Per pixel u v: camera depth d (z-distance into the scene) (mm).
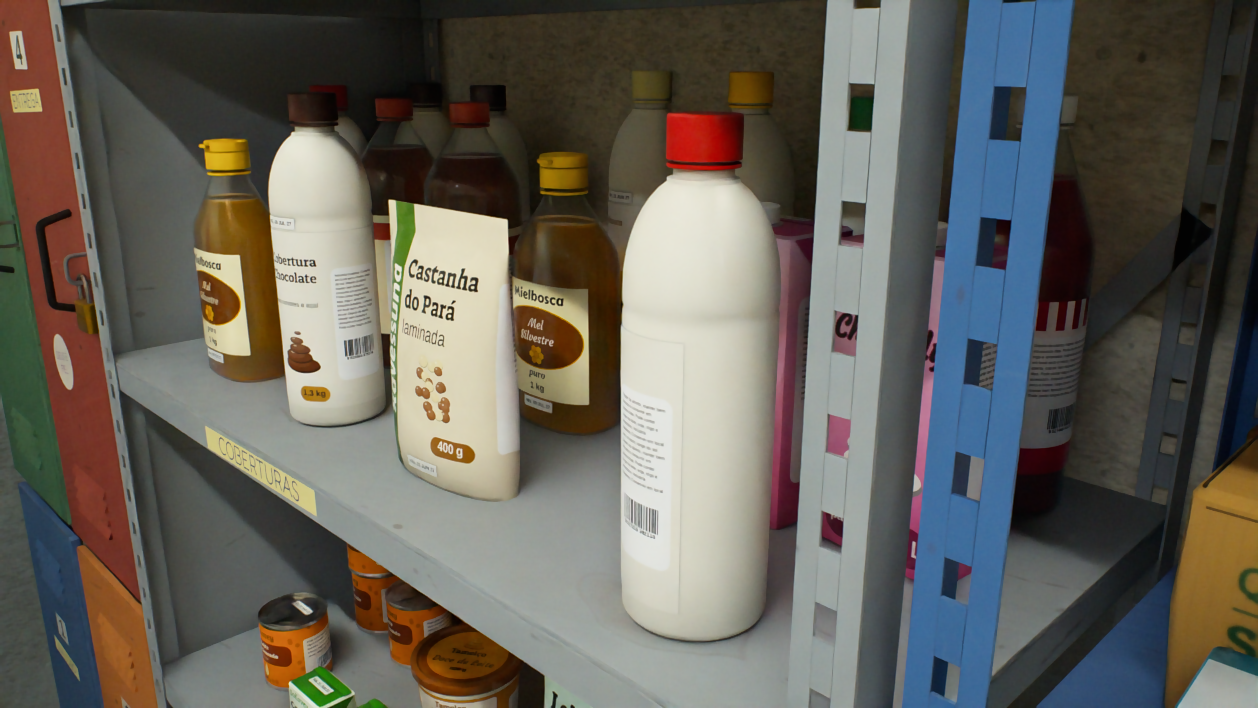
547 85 1093
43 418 1353
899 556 389
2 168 1244
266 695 1092
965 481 366
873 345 348
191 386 936
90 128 980
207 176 1096
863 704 394
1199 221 641
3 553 1616
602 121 1042
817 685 400
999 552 329
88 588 1361
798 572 395
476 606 588
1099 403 725
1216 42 614
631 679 494
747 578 520
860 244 575
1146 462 695
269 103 1128
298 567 1280
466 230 669
